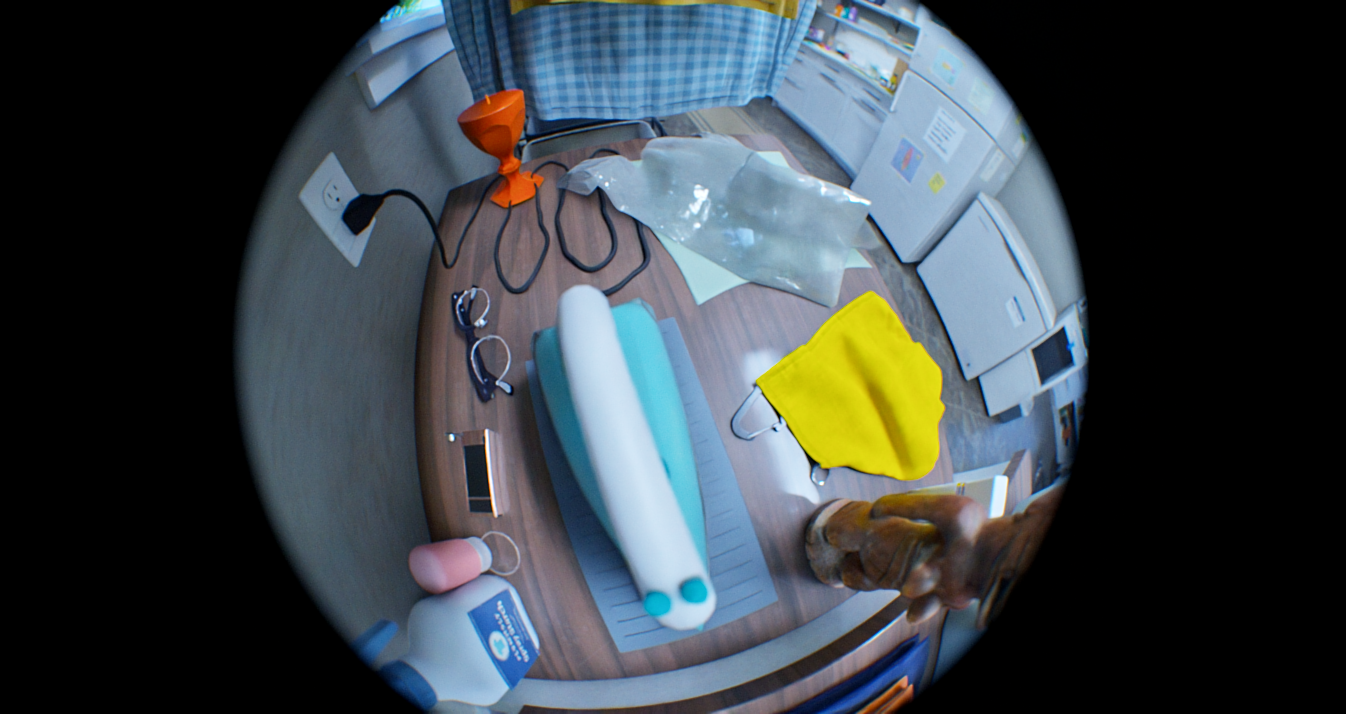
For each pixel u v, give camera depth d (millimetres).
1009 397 949
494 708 94
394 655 64
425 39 172
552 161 411
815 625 182
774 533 234
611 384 132
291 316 93
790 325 316
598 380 131
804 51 1555
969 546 69
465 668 79
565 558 220
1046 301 543
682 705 115
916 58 622
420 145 287
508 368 286
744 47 302
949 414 1195
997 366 1063
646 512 113
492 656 109
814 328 316
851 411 272
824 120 1854
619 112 399
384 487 175
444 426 258
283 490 53
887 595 165
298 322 102
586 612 199
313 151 78
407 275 285
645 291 324
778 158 444
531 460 254
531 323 306
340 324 159
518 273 330
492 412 268
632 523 112
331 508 98
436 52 224
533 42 227
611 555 221
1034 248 681
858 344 294
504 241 350
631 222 363
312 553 55
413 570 126
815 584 210
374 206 166
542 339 217
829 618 183
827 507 230
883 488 246
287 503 52
